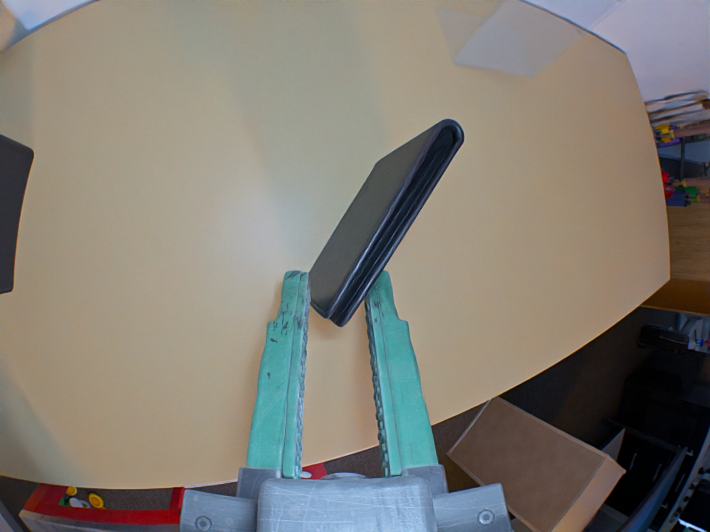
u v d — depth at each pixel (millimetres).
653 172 375
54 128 159
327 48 218
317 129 220
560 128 292
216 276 205
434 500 64
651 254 371
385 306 137
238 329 211
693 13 159
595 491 681
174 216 195
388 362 113
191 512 56
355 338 234
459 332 259
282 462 81
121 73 173
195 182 198
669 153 1667
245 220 209
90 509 210
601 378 1579
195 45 189
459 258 256
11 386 148
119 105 176
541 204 282
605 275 323
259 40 203
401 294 243
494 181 264
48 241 165
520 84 274
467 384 265
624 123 343
